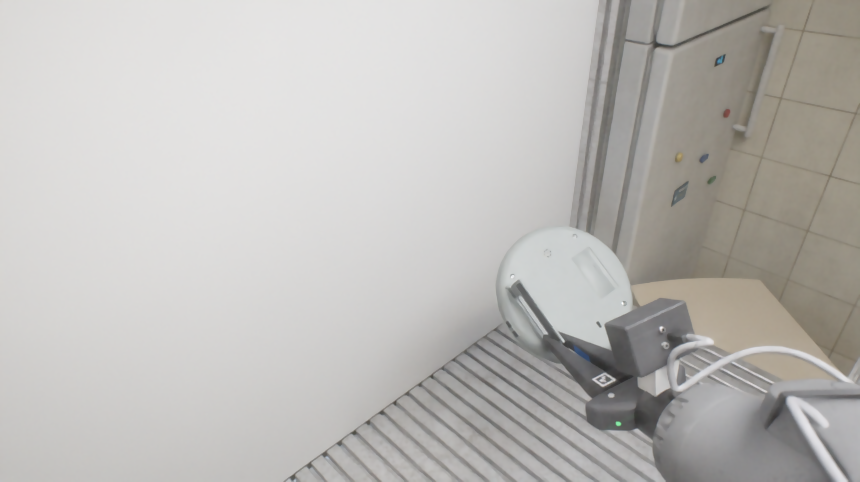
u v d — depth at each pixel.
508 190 1.026
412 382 1.055
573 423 0.987
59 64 0.485
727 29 1.519
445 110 0.831
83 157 0.525
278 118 0.648
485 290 1.106
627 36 1.409
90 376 0.614
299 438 0.894
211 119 0.594
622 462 0.932
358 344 0.903
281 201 0.695
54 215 0.528
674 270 2.019
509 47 0.875
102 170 0.541
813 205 1.841
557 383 1.070
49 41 0.474
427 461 0.932
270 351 0.779
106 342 0.611
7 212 0.501
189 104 0.573
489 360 1.117
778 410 0.373
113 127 0.533
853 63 1.619
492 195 0.997
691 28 1.364
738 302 1.668
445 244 0.959
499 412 1.011
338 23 0.653
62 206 0.530
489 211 1.010
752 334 1.555
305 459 0.925
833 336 1.962
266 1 0.586
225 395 0.755
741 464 0.392
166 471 0.737
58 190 0.522
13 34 0.457
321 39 0.646
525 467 0.923
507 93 0.915
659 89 1.404
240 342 0.737
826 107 1.709
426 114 0.808
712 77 1.572
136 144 0.553
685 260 2.064
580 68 1.032
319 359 0.854
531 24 0.889
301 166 0.695
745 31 1.607
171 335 0.663
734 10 1.498
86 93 0.507
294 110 0.658
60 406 0.604
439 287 0.995
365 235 0.818
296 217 0.720
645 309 0.508
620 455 0.932
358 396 0.957
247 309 0.724
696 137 1.665
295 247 0.738
